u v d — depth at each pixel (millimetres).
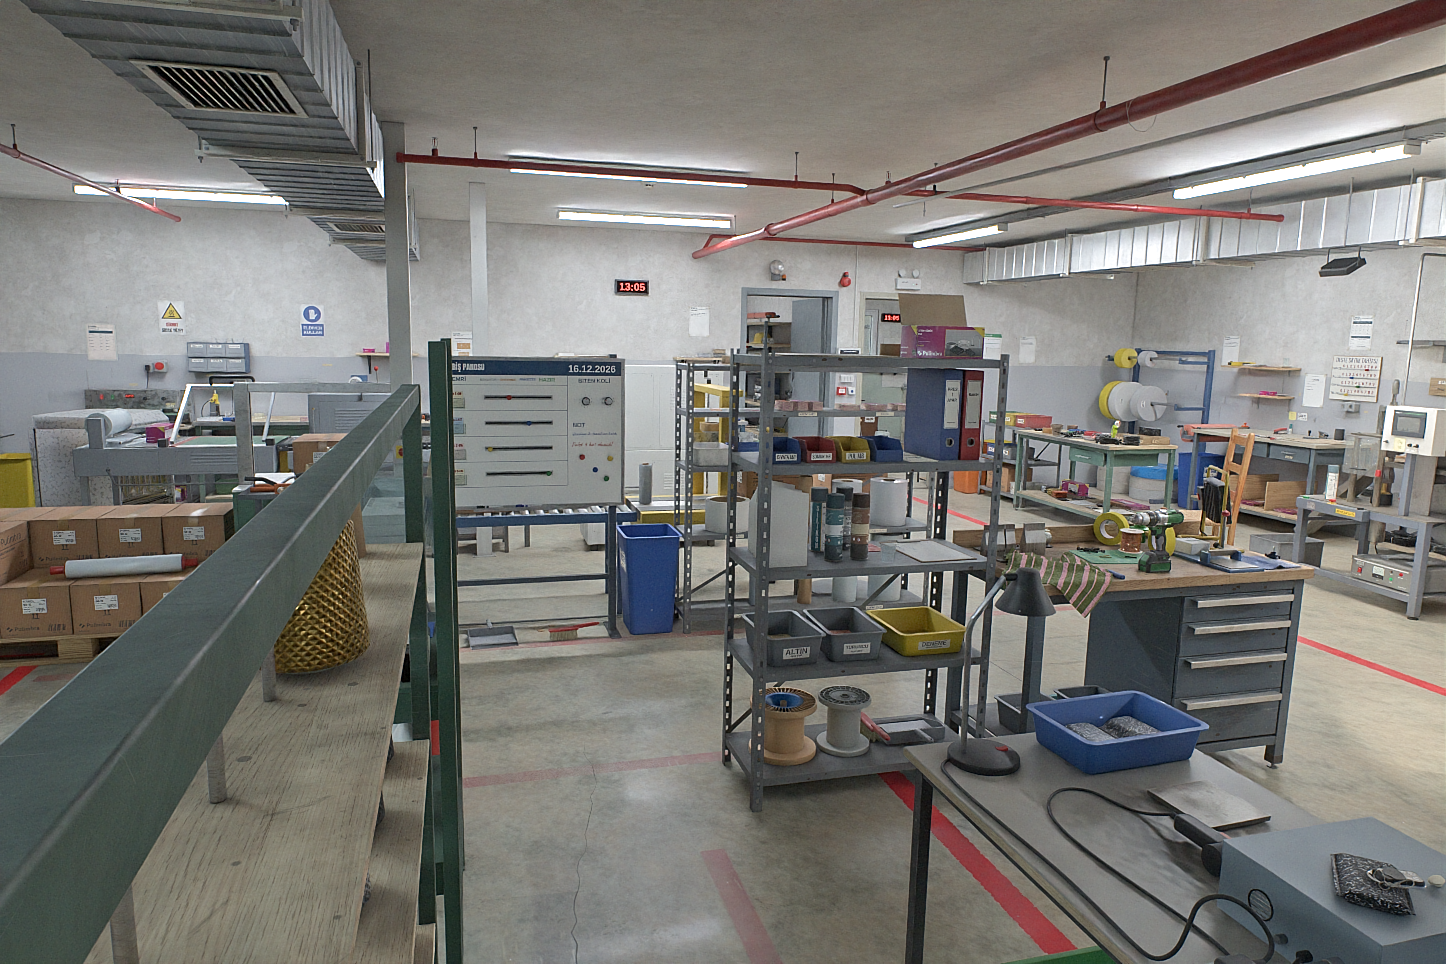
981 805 1755
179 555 4720
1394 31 2302
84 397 7889
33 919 146
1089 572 3288
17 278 7773
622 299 9166
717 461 5073
